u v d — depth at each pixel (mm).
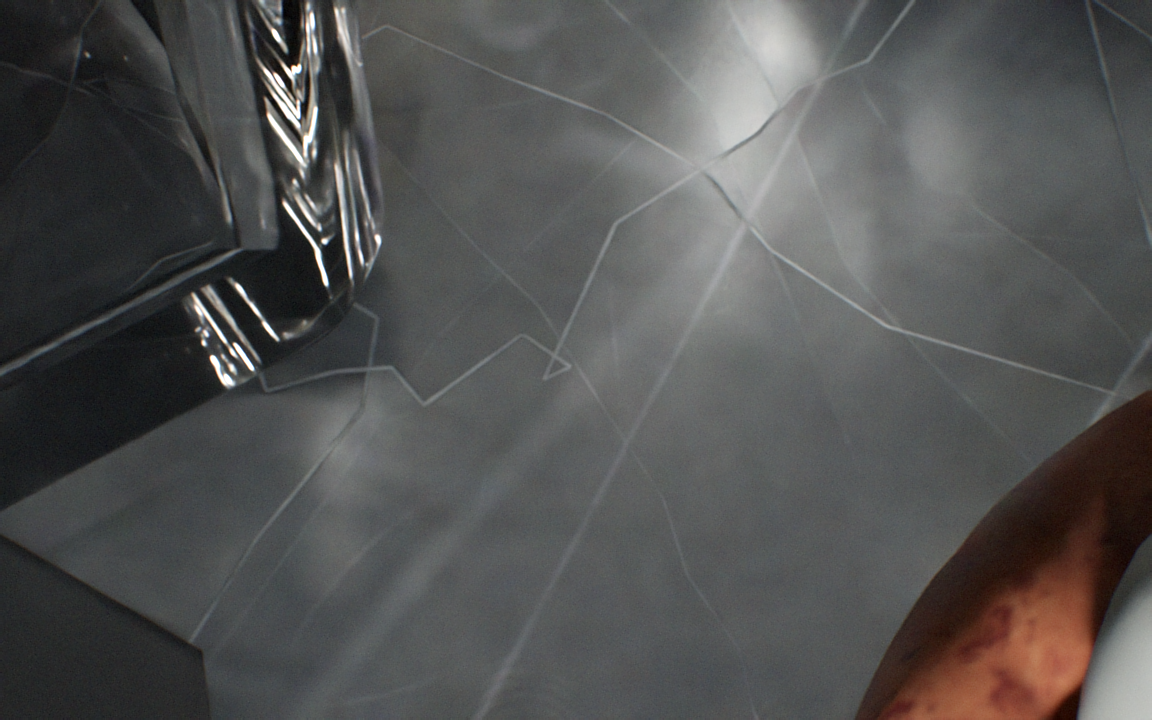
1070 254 202
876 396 196
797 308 200
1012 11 213
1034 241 202
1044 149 206
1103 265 201
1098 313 199
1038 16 213
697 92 209
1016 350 198
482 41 212
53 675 86
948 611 135
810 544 190
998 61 210
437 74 210
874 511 191
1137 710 115
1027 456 193
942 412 195
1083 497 136
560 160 206
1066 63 210
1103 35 212
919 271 201
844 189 205
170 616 188
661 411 195
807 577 189
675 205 204
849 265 201
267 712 184
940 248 202
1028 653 130
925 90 209
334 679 185
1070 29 212
